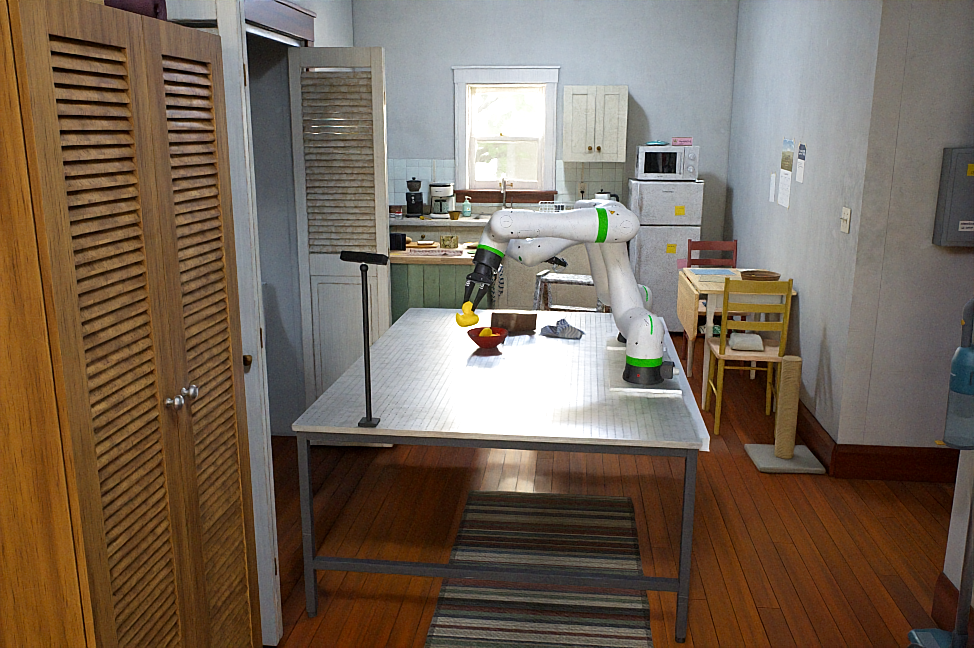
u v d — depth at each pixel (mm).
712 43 6835
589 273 6807
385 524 3545
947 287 3783
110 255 1595
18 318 1434
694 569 3185
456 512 3657
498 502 3744
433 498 3795
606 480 3993
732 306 4424
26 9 1330
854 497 3813
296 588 3049
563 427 2680
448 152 7258
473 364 3398
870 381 3917
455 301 4932
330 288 4196
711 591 3034
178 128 1854
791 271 4914
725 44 6827
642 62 6925
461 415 2791
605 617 2862
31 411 1472
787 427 4141
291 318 4406
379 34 7091
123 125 1631
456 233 6844
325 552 3309
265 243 4326
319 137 4032
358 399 2955
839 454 3992
